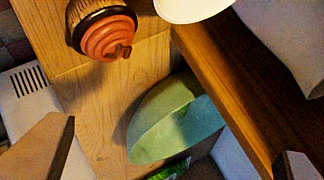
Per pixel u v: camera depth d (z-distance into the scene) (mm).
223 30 436
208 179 1266
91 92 485
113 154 758
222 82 402
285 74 412
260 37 352
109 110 562
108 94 515
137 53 459
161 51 486
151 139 667
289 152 127
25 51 1589
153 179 1055
